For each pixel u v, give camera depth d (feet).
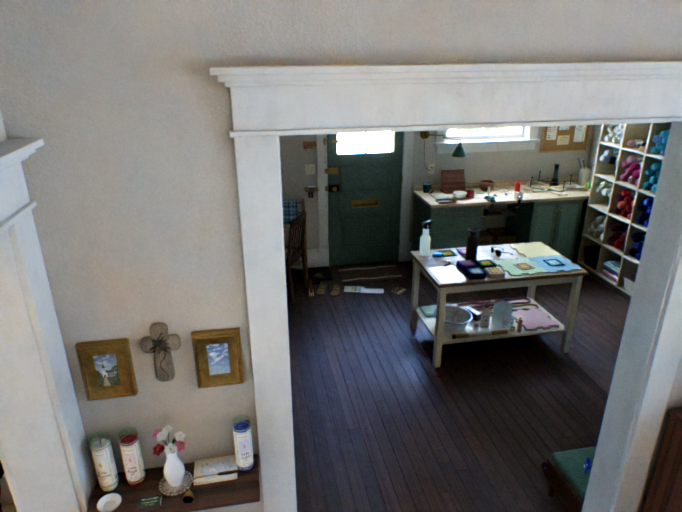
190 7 4.238
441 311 13.112
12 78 4.198
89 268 4.888
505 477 10.235
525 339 15.038
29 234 4.500
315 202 19.094
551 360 14.029
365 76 4.495
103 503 5.354
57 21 4.109
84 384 5.224
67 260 4.823
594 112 5.143
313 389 12.905
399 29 4.592
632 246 17.086
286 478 6.186
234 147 4.714
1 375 4.674
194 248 4.999
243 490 5.542
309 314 16.528
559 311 16.607
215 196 4.849
